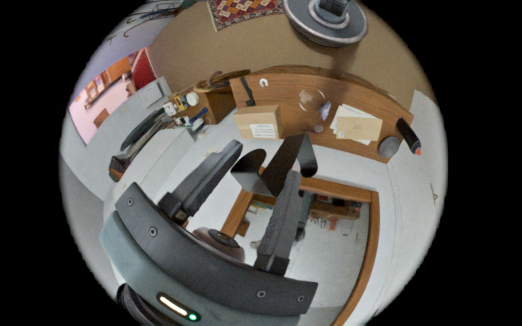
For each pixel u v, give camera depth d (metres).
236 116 0.478
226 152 0.086
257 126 0.480
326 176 0.418
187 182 0.061
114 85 0.935
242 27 0.577
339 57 0.519
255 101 0.465
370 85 0.280
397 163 0.292
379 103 0.196
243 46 0.789
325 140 0.465
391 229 0.164
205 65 1.089
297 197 0.076
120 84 1.148
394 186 0.251
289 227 0.060
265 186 0.080
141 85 1.649
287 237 0.055
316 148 0.523
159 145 0.619
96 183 0.535
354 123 0.315
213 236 0.102
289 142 0.148
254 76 0.371
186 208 0.052
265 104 0.460
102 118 0.979
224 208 0.422
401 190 0.209
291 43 0.624
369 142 0.325
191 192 0.058
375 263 0.122
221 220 0.392
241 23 0.531
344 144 0.424
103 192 0.676
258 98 0.447
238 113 0.476
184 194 0.056
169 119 1.531
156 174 0.521
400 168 0.267
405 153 0.289
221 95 0.788
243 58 0.921
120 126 0.926
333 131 0.410
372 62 0.318
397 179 0.250
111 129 0.761
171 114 0.891
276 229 0.058
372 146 0.336
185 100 0.695
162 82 1.396
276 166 0.121
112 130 0.786
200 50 0.888
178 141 0.633
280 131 0.494
